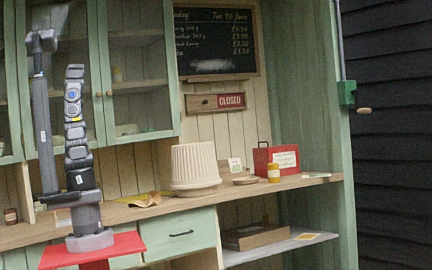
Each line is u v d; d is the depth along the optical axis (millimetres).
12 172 2190
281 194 3166
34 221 2043
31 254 1810
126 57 2439
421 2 2387
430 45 2422
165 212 2108
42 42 1372
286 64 2886
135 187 2616
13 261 1767
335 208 2870
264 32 2903
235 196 2307
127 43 2321
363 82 2840
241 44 2836
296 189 3097
